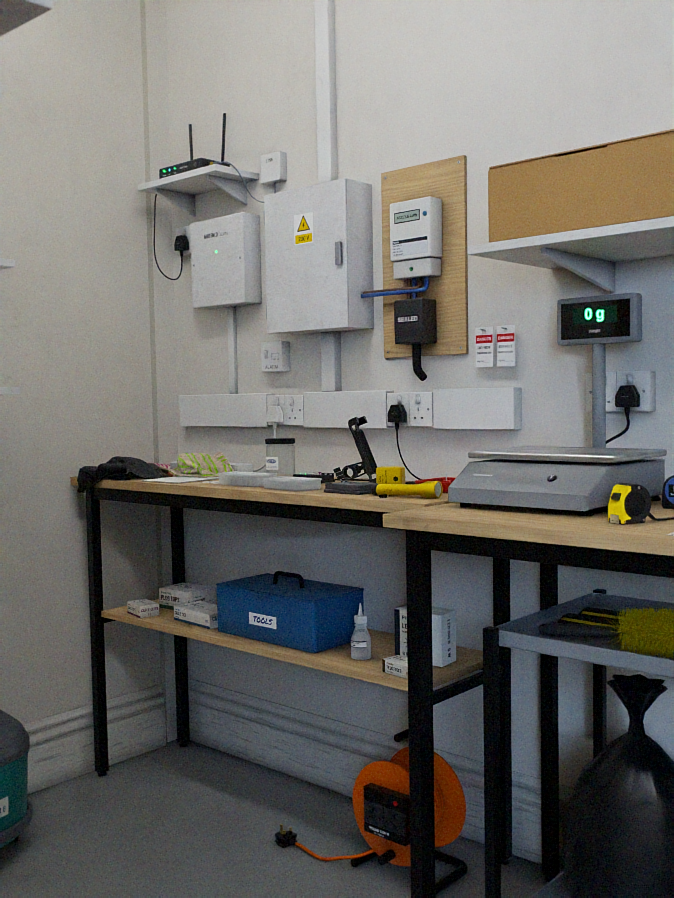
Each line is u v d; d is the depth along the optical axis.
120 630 2.968
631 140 1.682
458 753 2.429
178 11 2.994
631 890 1.635
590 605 2.002
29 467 2.721
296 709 2.810
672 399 2.004
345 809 2.583
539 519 1.654
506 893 2.133
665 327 2.005
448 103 2.337
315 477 2.404
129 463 2.673
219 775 2.833
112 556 2.939
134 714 3.002
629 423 2.019
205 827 2.490
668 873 1.629
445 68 2.337
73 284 2.812
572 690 2.201
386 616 2.564
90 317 2.858
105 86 2.876
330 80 2.557
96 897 2.149
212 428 2.999
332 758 2.703
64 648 2.821
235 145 2.855
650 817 1.648
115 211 2.914
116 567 2.951
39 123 2.716
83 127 2.823
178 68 3.010
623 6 2.027
